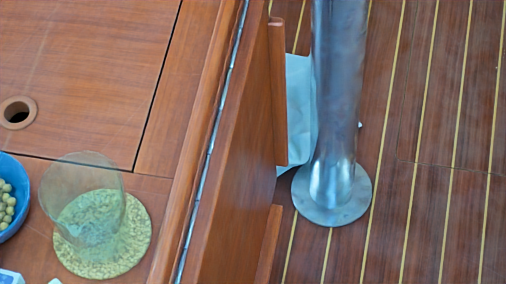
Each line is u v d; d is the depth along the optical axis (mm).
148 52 1035
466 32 1940
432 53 1919
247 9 1080
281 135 1332
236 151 1045
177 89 1011
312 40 1386
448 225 1739
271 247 1386
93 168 970
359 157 1813
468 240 1724
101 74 1024
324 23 1323
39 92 1017
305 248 1730
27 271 920
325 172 1654
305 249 1729
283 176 1801
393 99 1871
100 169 969
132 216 937
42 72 1029
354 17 1308
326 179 1673
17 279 896
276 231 1399
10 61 1037
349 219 1747
